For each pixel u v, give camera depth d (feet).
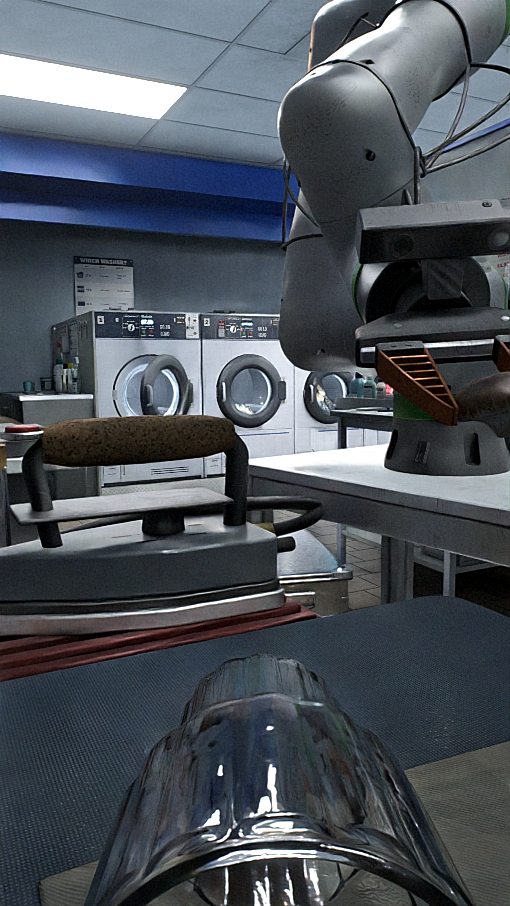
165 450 1.550
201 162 18.462
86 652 1.375
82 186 17.738
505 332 1.511
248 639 1.280
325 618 1.383
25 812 0.782
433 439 2.594
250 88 13.874
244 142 17.171
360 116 1.772
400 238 1.494
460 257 1.548
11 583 1.434
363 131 1.790
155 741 0.930
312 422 20.281
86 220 18.764
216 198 19.164
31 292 21.882
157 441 1.533
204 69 12.969
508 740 0.920
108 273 22.855
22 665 1.321
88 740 0.934
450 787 0.806
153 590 1.467
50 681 1.115
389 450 2.799
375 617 1.385
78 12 10.839
